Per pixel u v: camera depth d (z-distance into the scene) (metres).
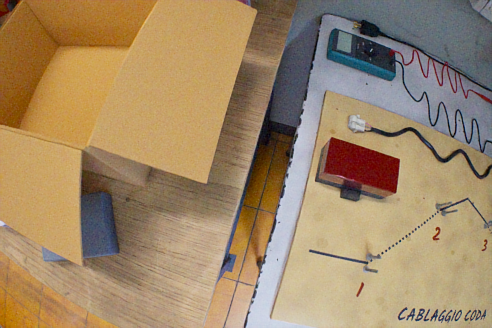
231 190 0.344
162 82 0.228
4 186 0.206
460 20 0.399
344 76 0.504
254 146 0.360
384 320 0.376
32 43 0.331
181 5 0.245
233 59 0.262
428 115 0.489
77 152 0.189
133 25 0.344
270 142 1.316
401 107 0.491
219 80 0.252
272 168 1.284
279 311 0.384
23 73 0.336
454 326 0.363
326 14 0.550
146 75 0.222
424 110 0.491
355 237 0.413
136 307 0.304
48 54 0.385
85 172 0.347
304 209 0.424
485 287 0.380
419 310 0.378
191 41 0.245
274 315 0.382
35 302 1.071
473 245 0.405
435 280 0.391
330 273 0.399
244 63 0.392
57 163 0.193
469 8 0.355
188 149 0.231
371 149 0.451
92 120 0.363
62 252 0.209
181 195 0.342
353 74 0.506
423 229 0.415
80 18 0.327
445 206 0.426
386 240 0.411
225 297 1.135
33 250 0.315
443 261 0.399
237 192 0.344
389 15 0.493
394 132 0.452
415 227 0.416
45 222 0.206
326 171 0.416
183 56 0.239
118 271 0.315
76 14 0.317
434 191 0.433
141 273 0.316
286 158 1.297
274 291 0.406
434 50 0.525
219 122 0.246
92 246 0.293
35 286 1.097
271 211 1.235
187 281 0.315
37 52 0.353
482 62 0.467
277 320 0.380
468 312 0.369
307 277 0.398
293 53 0.749
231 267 1.166
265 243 1.199
